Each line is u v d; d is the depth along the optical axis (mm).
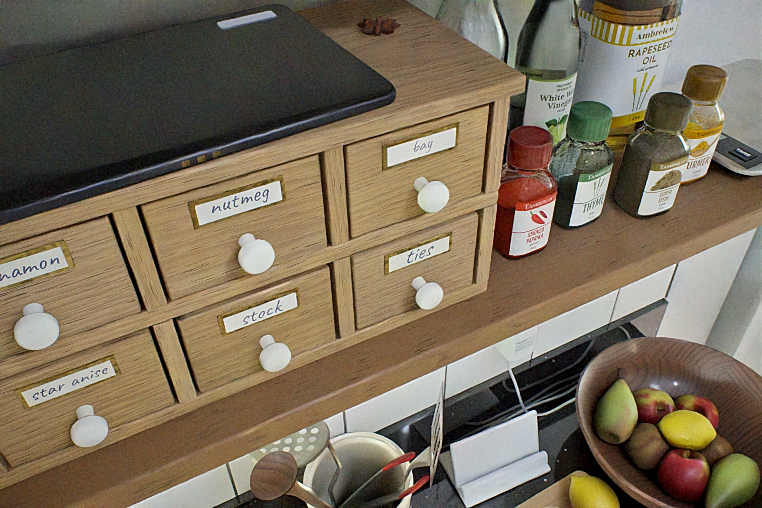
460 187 443
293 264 409
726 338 1303
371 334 487
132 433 428
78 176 315
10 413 374
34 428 389
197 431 432
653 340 1024
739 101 713
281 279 421
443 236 462
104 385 395
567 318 977
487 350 921
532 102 598
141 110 362
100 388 395
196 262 375
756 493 884
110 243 342
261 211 376
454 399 946
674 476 884
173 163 326
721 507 847
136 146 334
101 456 419
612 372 1020
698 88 571
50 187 308
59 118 357
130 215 337
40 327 326
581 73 632
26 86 387
